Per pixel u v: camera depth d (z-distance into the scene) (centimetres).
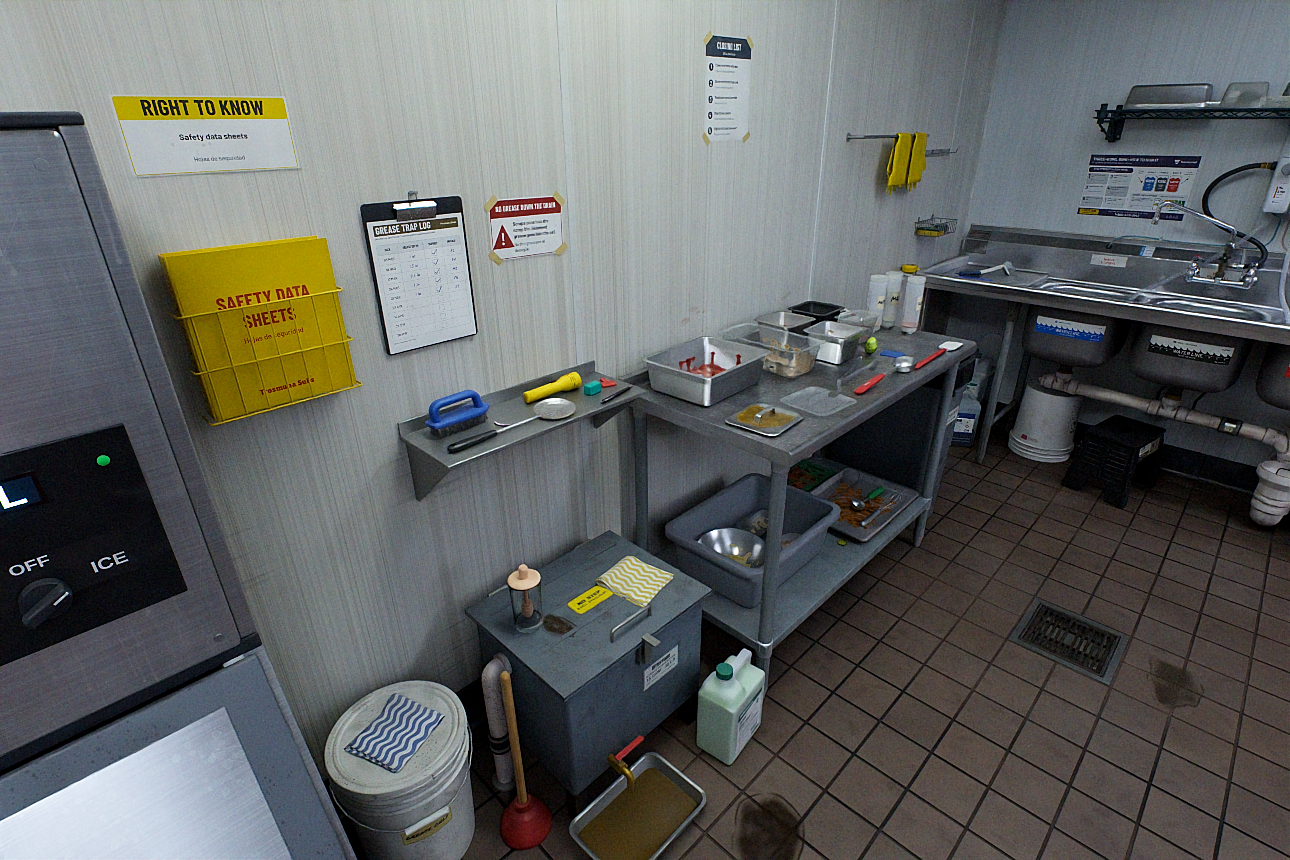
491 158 145.8
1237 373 258.8
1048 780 174.1
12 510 56.7
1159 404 293.0
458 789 149.2
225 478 125.5
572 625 161.6
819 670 211.0
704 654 218.6
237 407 118.5
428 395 152.1
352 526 147.9
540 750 164.7
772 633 193.1
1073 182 319.2
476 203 146.4
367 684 163.5
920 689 203.3
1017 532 280.9
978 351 360.9
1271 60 258.8
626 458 210.1
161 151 104.0
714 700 172.7
